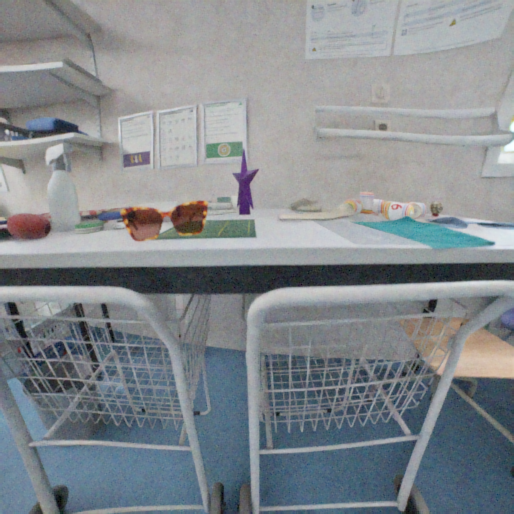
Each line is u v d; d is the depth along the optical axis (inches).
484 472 29.72
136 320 17.33
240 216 29.07
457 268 14.86
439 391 19.49
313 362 54.07
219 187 47.24
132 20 40.59
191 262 13.80
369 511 25.77
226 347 57.20
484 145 33.21
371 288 12.35
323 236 16.73
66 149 20.15
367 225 21.79
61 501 25.58
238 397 45.55
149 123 45.83
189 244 14.59
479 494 27.67
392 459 31.32
